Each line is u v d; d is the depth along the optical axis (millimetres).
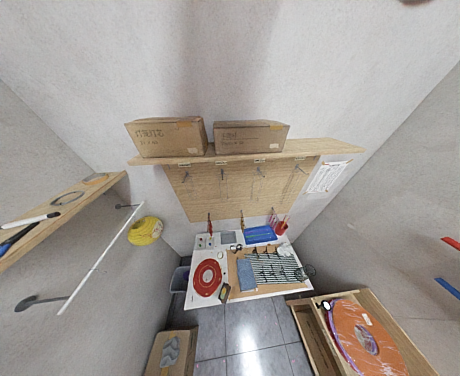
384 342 662
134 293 769
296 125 544
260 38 353
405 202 605
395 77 460
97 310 552
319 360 842
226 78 406
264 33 348
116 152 535
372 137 635
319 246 1198
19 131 375
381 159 683
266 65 395
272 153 424
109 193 653
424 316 572
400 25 367
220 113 476
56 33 308
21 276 359
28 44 315
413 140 565
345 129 585
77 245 497
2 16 284
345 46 385
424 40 397
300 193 906
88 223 543
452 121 467
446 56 433
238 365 954
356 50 395
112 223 657
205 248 1033
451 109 467
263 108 481
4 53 320
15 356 339
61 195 442
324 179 824
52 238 428
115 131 478
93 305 538
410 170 581
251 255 981
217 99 443
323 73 426
